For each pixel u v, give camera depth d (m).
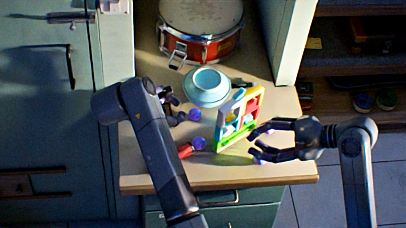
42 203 2.239
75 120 1.866
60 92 1.755
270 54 1.879
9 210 2.255
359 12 2.093
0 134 1.881
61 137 1.928
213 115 1.747
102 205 2.296
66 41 1.595
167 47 1.869
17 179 2.076
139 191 1.591
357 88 2.739
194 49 1.814
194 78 1.736
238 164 1.650
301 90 2.625
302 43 1.705
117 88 1.312
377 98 2.713
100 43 1.619
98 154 2.025
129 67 1.706
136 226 2.395
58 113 1.830
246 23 1.988
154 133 1.270
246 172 1.636
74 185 2.163
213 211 1.786
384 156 2.678
